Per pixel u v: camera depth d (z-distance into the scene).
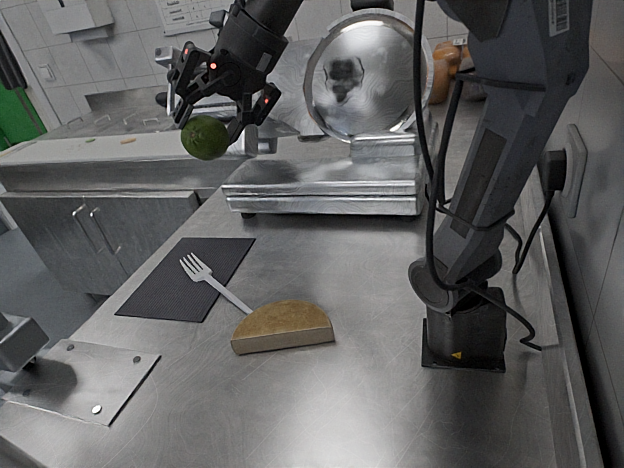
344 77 0.829
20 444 0.511
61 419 0.531
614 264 0.343
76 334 0.665
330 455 0.431
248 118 0.572
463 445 0.416
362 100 0.817
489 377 0.473
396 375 0.497
